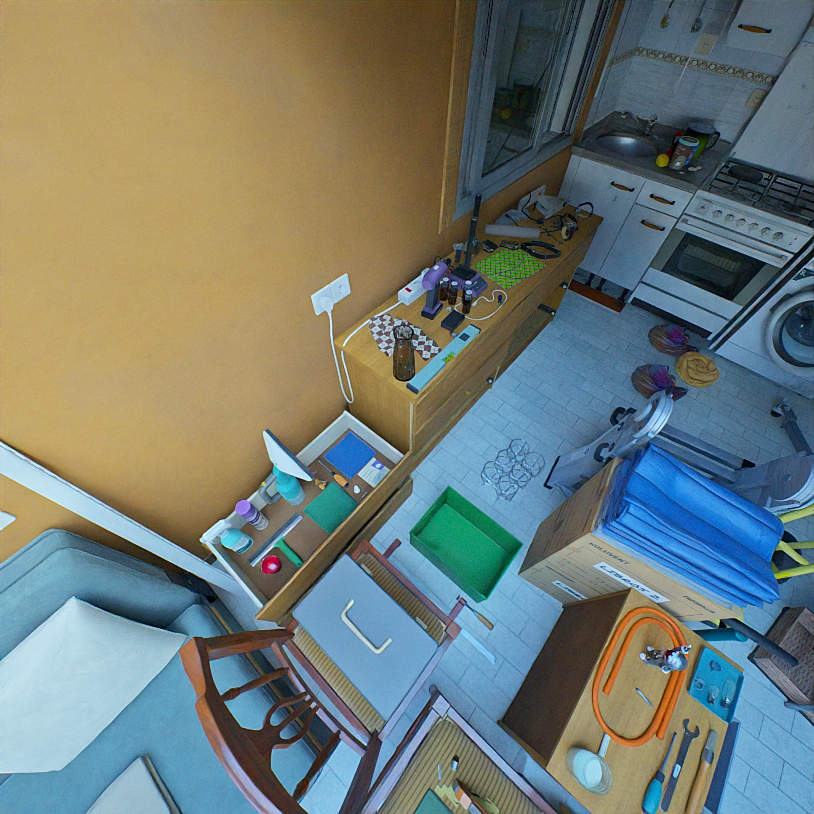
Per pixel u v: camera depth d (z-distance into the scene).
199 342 0.974
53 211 0.607
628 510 0.860
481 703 1.353
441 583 1.590
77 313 0.718
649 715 0.892
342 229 1.142
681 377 2.236
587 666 0.998
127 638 0.906
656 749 0.854
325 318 1.317
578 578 1.247
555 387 2.206
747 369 2.300
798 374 1.865
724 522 0.878
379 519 1.599
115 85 0.578
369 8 0.818
